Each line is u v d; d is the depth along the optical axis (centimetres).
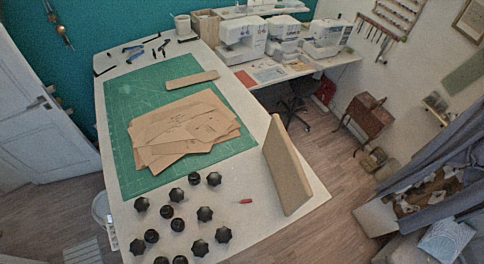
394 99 150.4
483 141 50.9
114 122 91.9
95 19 113.7
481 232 77.4
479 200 55.3
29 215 164.3
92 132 192.3
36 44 103.0
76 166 174.7
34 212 166.4
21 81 89.4
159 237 64.8
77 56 127.5
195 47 126.6
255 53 144.5
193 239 64.5
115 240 65.9
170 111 92.3
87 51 128.9
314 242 154.6
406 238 113.2
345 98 206.7
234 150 82.4
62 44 114.2
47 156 150.9
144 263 60.1
